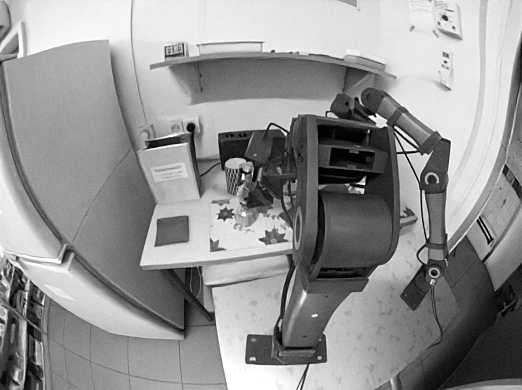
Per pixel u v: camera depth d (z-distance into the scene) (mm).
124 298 504
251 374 305
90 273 364
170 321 809
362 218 121
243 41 436
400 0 261
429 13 177
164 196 634
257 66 629
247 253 498
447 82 309
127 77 536
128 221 629
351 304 423
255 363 319
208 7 427
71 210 328
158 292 770
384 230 118
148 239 522
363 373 276
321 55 499
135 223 684
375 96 366
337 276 169
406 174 652
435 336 283
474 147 331
